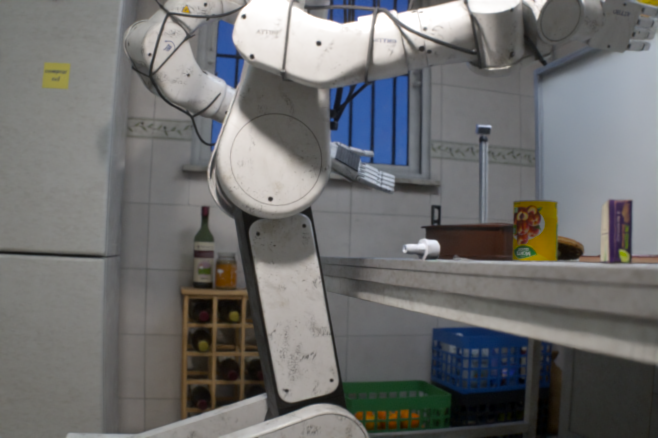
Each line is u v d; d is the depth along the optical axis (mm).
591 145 1687
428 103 2671
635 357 389
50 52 1645
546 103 1910
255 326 952
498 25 734
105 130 1678
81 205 1652
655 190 1432
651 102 1449
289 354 887
